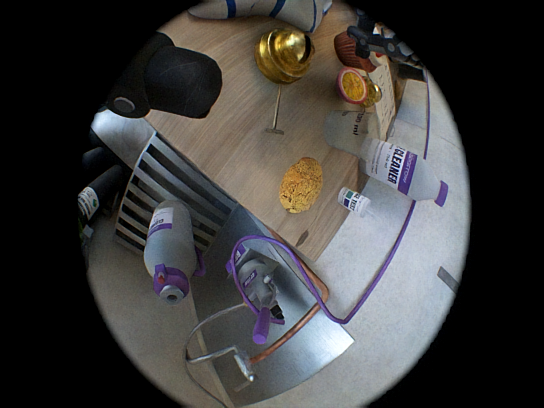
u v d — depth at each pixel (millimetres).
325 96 155
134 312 267
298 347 253
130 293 306
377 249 270
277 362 253
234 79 96
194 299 538
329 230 312
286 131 149
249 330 340
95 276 170
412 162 165
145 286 406
